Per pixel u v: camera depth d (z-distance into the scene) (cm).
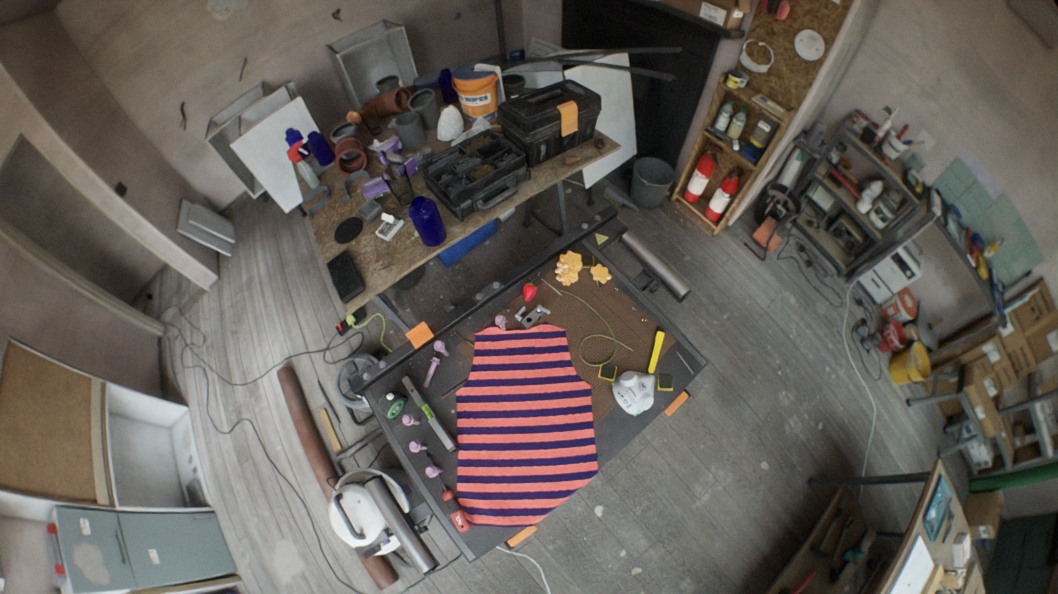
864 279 160.2
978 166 59.1
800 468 123.8
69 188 85.3
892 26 65.8
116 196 92.8
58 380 49.6
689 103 152.4
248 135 140.5
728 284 174.4
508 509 64.9
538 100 102.2
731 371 151.5
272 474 134.0
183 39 105.9
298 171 125.9
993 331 70.7
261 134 146.8
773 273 176.5
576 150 117.7
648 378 72.9
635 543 118.8
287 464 137.1
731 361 153.9
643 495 128.7
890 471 109.8
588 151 117.3
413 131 115.6
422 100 124.0
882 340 141.3
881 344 142.5
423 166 103.7
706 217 186.0
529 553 119.9
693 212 199.4
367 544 84.8
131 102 101.8
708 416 142.5
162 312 186.0
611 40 165.7
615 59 145.2
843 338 153.2
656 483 130.7
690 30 118.8
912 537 39.9
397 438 73.0
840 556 79.5
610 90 155.6
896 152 105.1
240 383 157.8
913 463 106.9
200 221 179.7
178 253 153.4
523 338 83.1
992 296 62.6
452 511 62.7
